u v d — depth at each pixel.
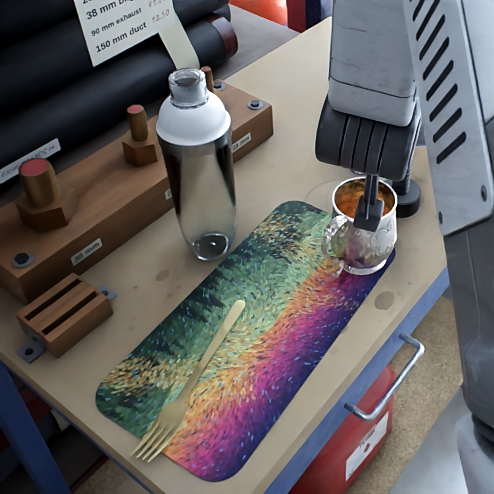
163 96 1.188
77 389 0.684
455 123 0.190
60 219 0.770
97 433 0.650
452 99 0.191
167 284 0.794
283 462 0.655
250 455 0.640
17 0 0.964
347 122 0.492
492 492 0.170
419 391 1.429
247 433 0.657
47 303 0.733
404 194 0.900
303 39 1.253
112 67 1.089
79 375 0.696
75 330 0.715
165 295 0.781
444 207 0.209
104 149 0.888
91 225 0.782
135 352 0.719
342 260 0.796
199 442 0.647
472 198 0.182
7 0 0.955
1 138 0.945
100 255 0.810
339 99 0.461
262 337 0.743
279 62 1.186
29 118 0.978
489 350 0.172
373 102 0.454
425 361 1.487
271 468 0.634
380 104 0.454
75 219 0.788
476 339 0.184
